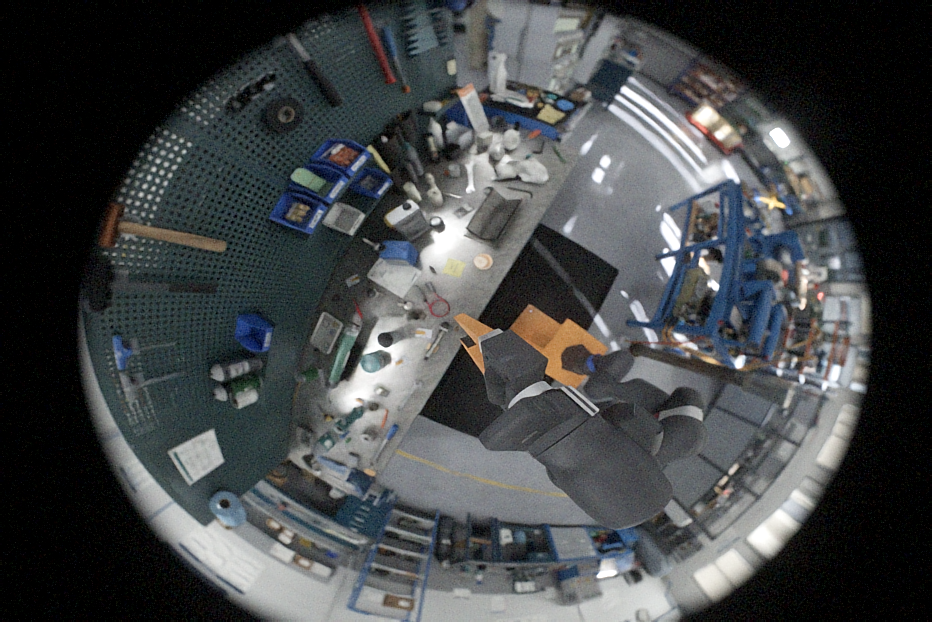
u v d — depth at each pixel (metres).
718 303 0.775
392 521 1.806
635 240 1.572
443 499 2.038
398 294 0.788
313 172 0.355
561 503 2.069
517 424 0.136
